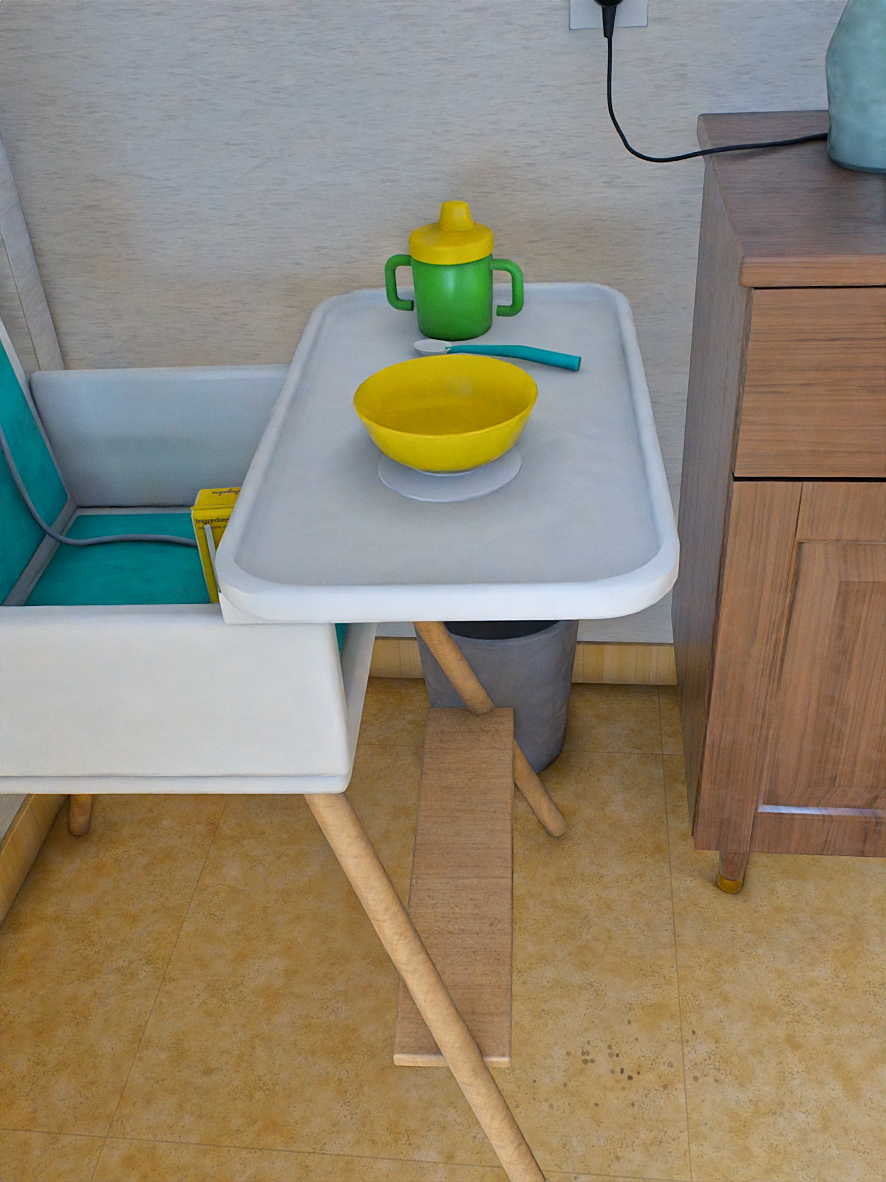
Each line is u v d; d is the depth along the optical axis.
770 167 1.061
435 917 1.060
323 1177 1.133
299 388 0.886
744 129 1.176
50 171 1.361
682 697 1.432
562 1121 1.167
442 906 1.070
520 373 0.775
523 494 0.747
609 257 1.351
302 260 1.393
